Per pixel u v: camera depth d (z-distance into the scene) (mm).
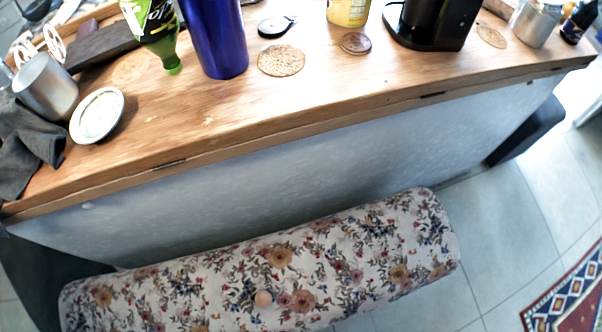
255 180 550
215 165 452
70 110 332
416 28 411
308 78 378
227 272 626
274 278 619
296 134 396
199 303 589
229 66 356
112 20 527
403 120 523
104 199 425
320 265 633
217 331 565
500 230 1098
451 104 527
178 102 360
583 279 936
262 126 353
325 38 418
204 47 320
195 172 450
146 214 530
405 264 632
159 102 361
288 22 426
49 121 311
